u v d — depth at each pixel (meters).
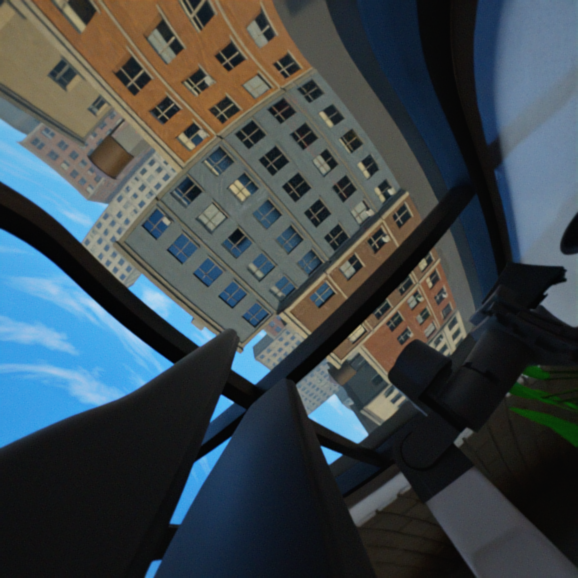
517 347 0.157
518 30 0.174
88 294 0.194
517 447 0.578
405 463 0.157
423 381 0.204
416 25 0.186
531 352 0.154
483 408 0.151
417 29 0.187
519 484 0.716
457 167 0.269
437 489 0.130
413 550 0.608
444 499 0.125
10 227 0.158
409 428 0.177
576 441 0.224
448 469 0.133
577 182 0.202
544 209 0.231
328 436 0.365
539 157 0.205
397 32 0.198
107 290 0.200
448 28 0.193
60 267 0.178
